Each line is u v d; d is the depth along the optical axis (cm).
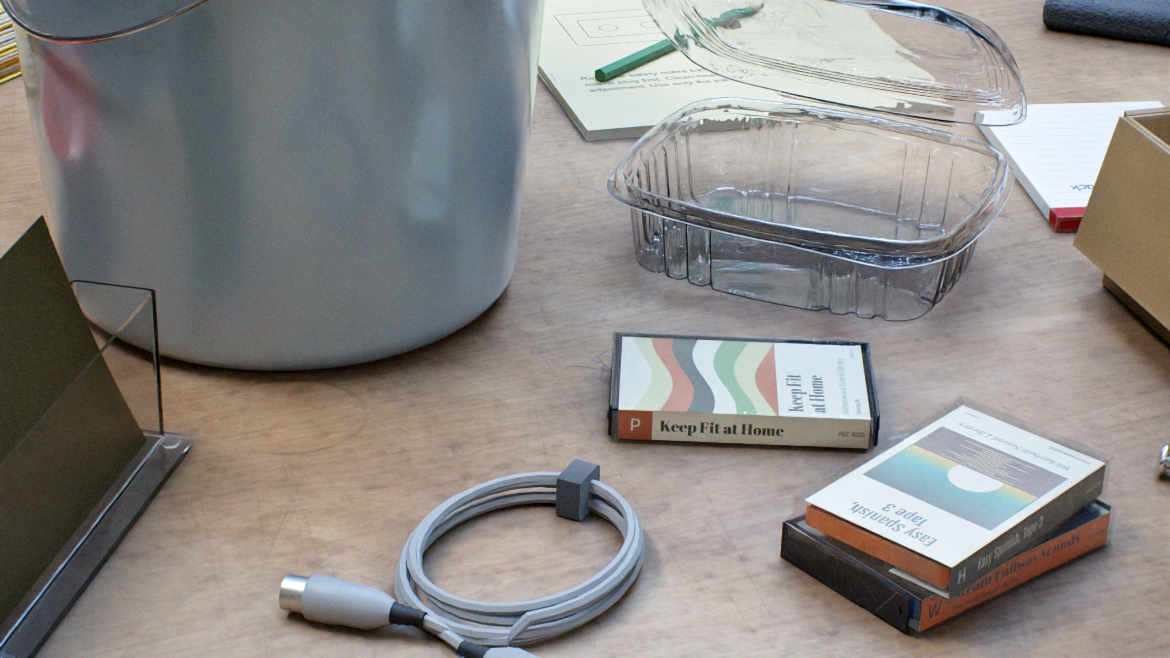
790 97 121.2
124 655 83.9
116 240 100.5
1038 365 105.4
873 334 107.6
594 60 136.1
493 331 106.9
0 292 88.4
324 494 94.0
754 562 90.4
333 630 85.6
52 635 84.9
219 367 102.5
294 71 94.4
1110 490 95.9
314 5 93.1
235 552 90.1
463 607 85.1
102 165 98.8
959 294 111.5
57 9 96.2
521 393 101.8
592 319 108.2
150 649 84.3
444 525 91.4
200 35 93.6
